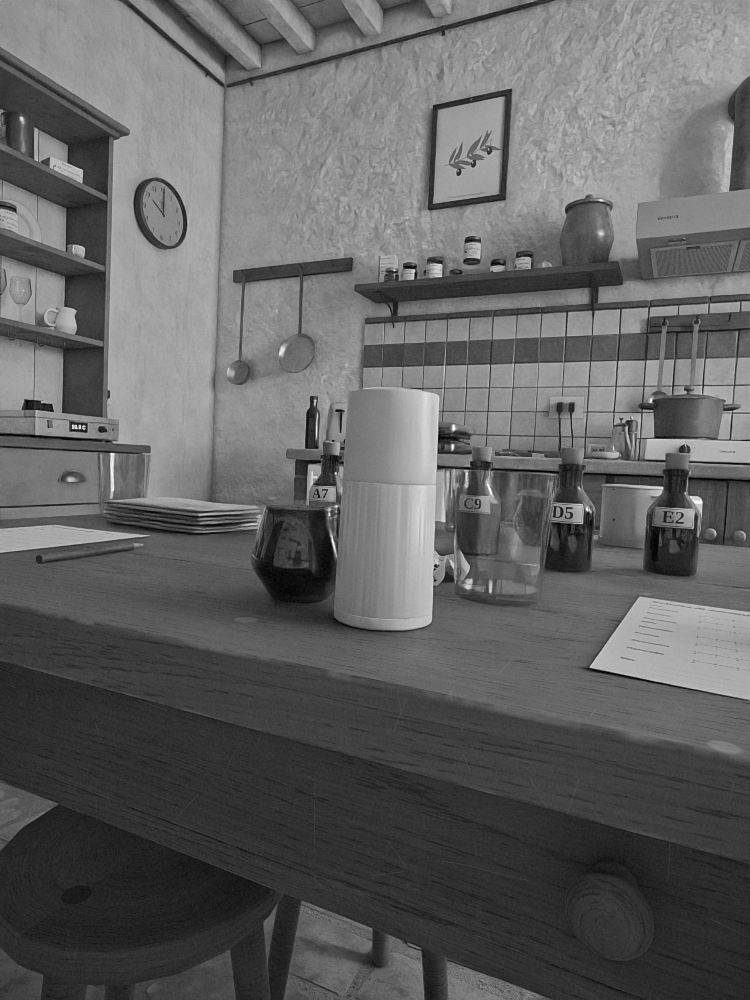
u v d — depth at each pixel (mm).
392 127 2868
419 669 287
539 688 269
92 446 2143
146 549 612
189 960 518
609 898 252
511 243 2651
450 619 385
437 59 2767
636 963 277
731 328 2286
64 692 431
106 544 633
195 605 390
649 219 2002
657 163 2404
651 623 394
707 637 368
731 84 2293
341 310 3006
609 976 282
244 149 3221
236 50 3041
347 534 358
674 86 2372
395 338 2876
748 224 1887
